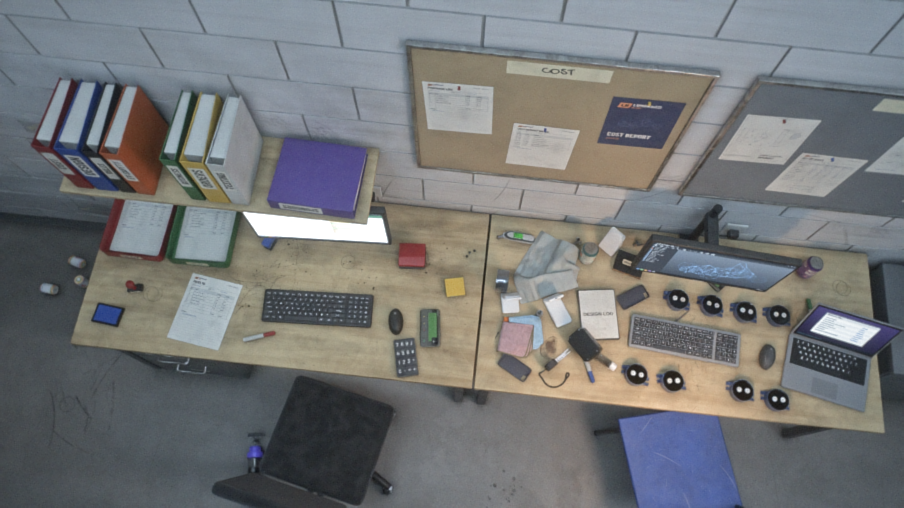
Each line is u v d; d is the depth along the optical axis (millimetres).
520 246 2971
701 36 1836
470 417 3448
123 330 2814
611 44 1896
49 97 2489
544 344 2826
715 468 2941
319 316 2834
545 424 3443
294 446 2941
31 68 2321
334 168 2493
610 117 2201
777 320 2847
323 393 3019
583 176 2589
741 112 2102
